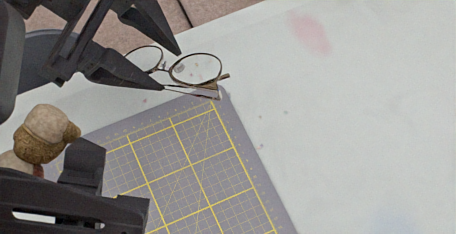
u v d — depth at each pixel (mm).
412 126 767
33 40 1190
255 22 820
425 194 735
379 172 744
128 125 760
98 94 780
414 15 826
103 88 783
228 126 761
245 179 736
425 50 807
